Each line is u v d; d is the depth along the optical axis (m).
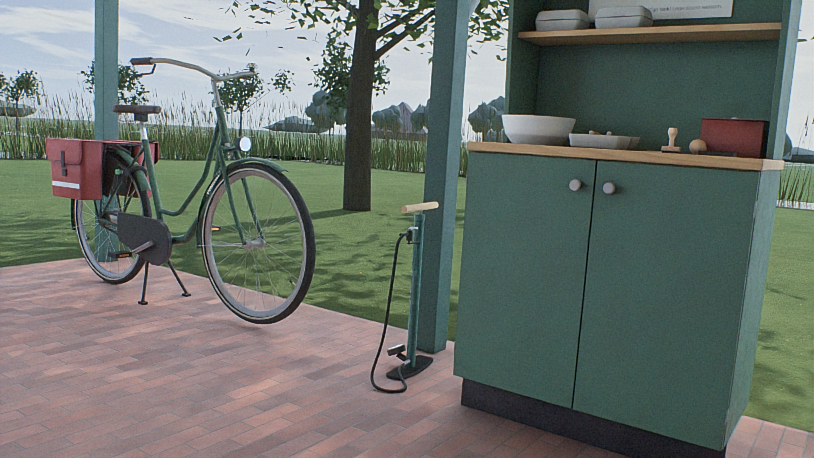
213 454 1.766
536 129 1.995
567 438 1.992
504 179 1.966
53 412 1.953
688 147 2.057
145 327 2.829
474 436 1.971
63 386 2.149
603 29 1.999
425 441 1.920
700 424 1.702
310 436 1.908
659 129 2.102
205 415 2.003
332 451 1.825
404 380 2.356
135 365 2.379
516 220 1.955
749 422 2.184
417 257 2.444
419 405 2.178
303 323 3.034
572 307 1.877
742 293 1.620
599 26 2.043
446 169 2.607
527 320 1.961
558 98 2.286
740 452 1.956
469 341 2.082
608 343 1.826
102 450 1.747
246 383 2.277
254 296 3.469
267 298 3.444
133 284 3.566
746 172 1.593
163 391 2.163
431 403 2.200
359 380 2.369
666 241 1.714
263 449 1.812
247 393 2.191
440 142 2.608
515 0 2.113
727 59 1.972
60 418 1.917
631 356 1.792
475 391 2.166
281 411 2.067
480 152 2.005
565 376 1.906
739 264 1.619
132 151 3.506
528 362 1.970
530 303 1.951
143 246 3.214
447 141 2.591
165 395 2.132
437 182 2.632
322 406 2.124
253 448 1.814
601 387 1.847
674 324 1.720
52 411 1.959
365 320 3.144
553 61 2.285
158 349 2.564
